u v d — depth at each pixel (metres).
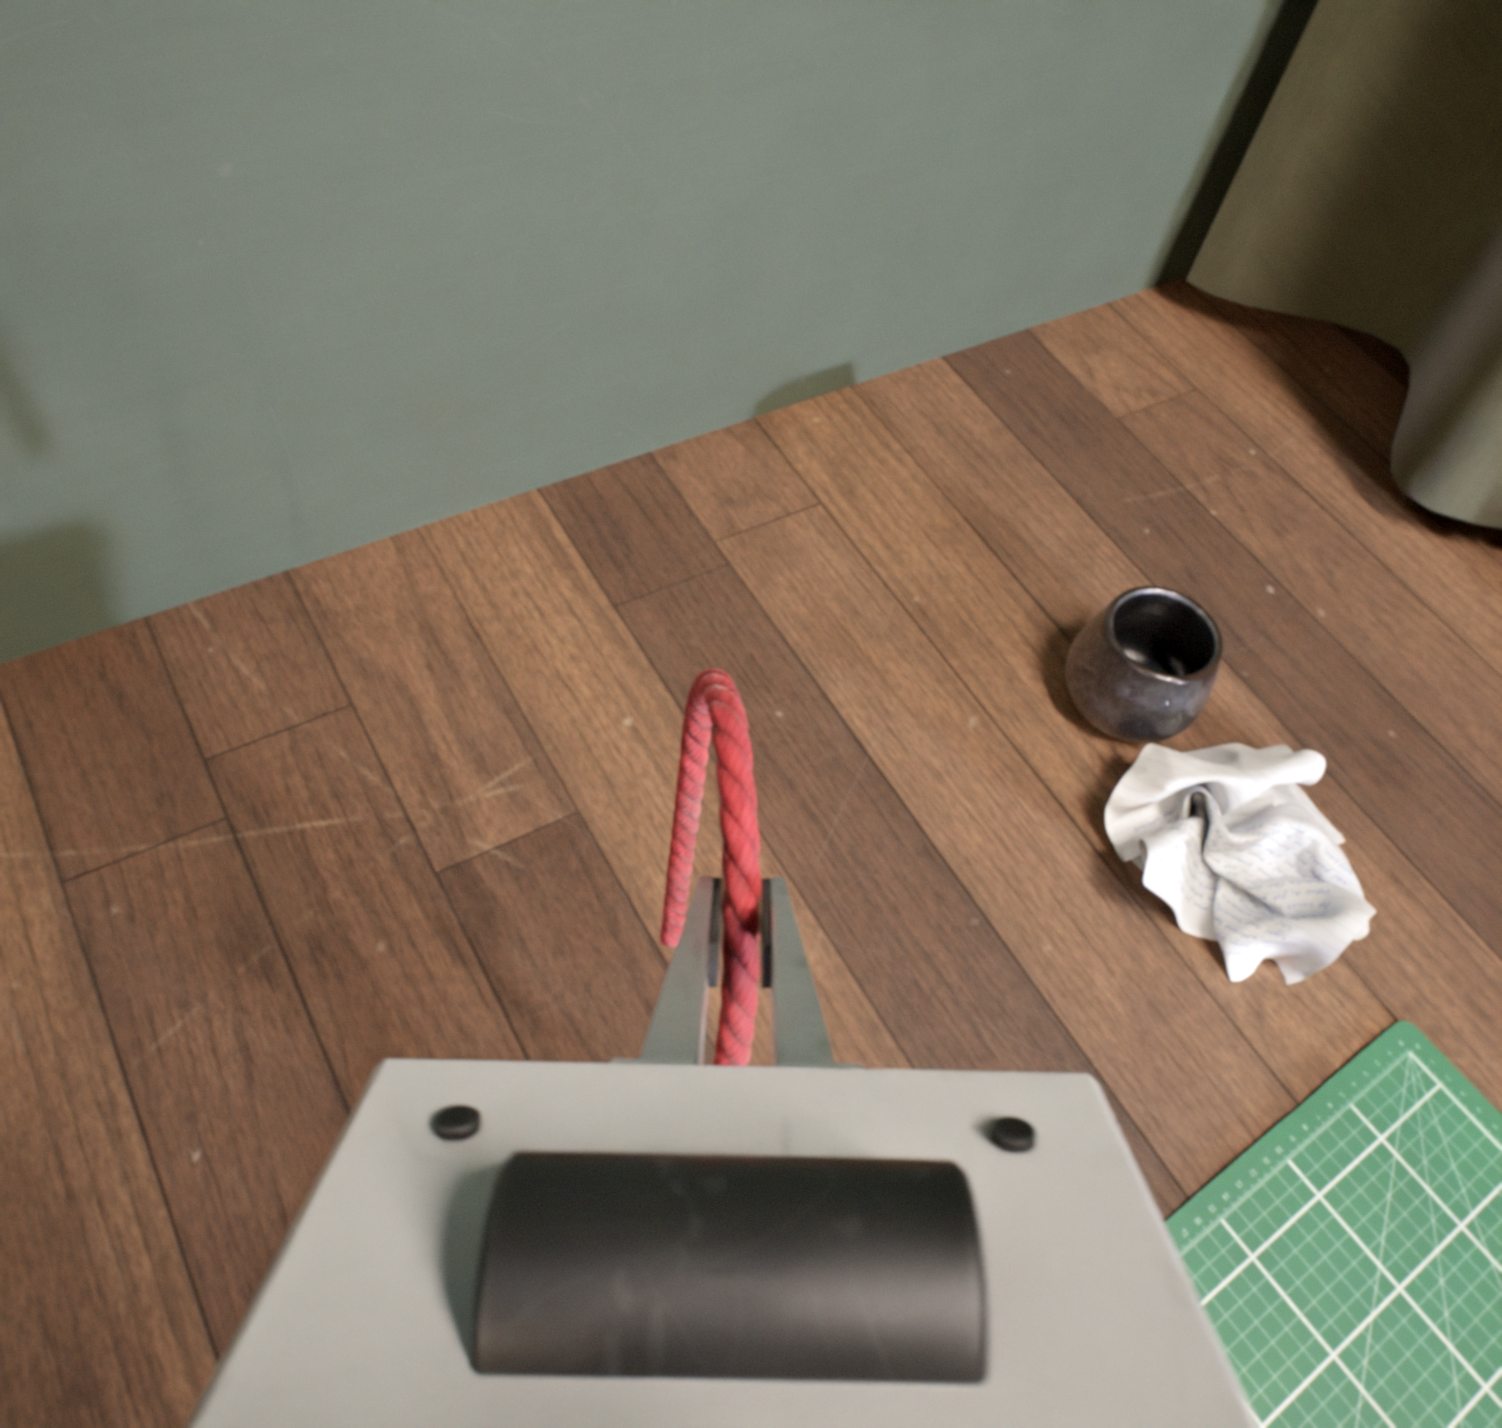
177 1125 0.568
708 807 0.694
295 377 0.651
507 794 0.684
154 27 0.492
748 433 0.866
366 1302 0.133
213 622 0.726
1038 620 0.800
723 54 0.637
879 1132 0.164
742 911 0.264
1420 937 0.700
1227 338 0.990
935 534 0.832
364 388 0.680
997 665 0.775
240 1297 0.532
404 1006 0.611
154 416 0.625
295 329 0.630
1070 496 0.868
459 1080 0.174
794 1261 0.127
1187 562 0.844
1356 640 0.822
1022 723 0.752
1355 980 0.680
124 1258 0.536
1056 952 0.668
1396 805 0.749
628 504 0.816
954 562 0.820
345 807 0.669
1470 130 0.833
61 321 0.563
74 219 0.532
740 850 0.263
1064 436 0.902
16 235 0.525
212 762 0.675
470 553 0.777
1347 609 0.837
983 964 0.660
